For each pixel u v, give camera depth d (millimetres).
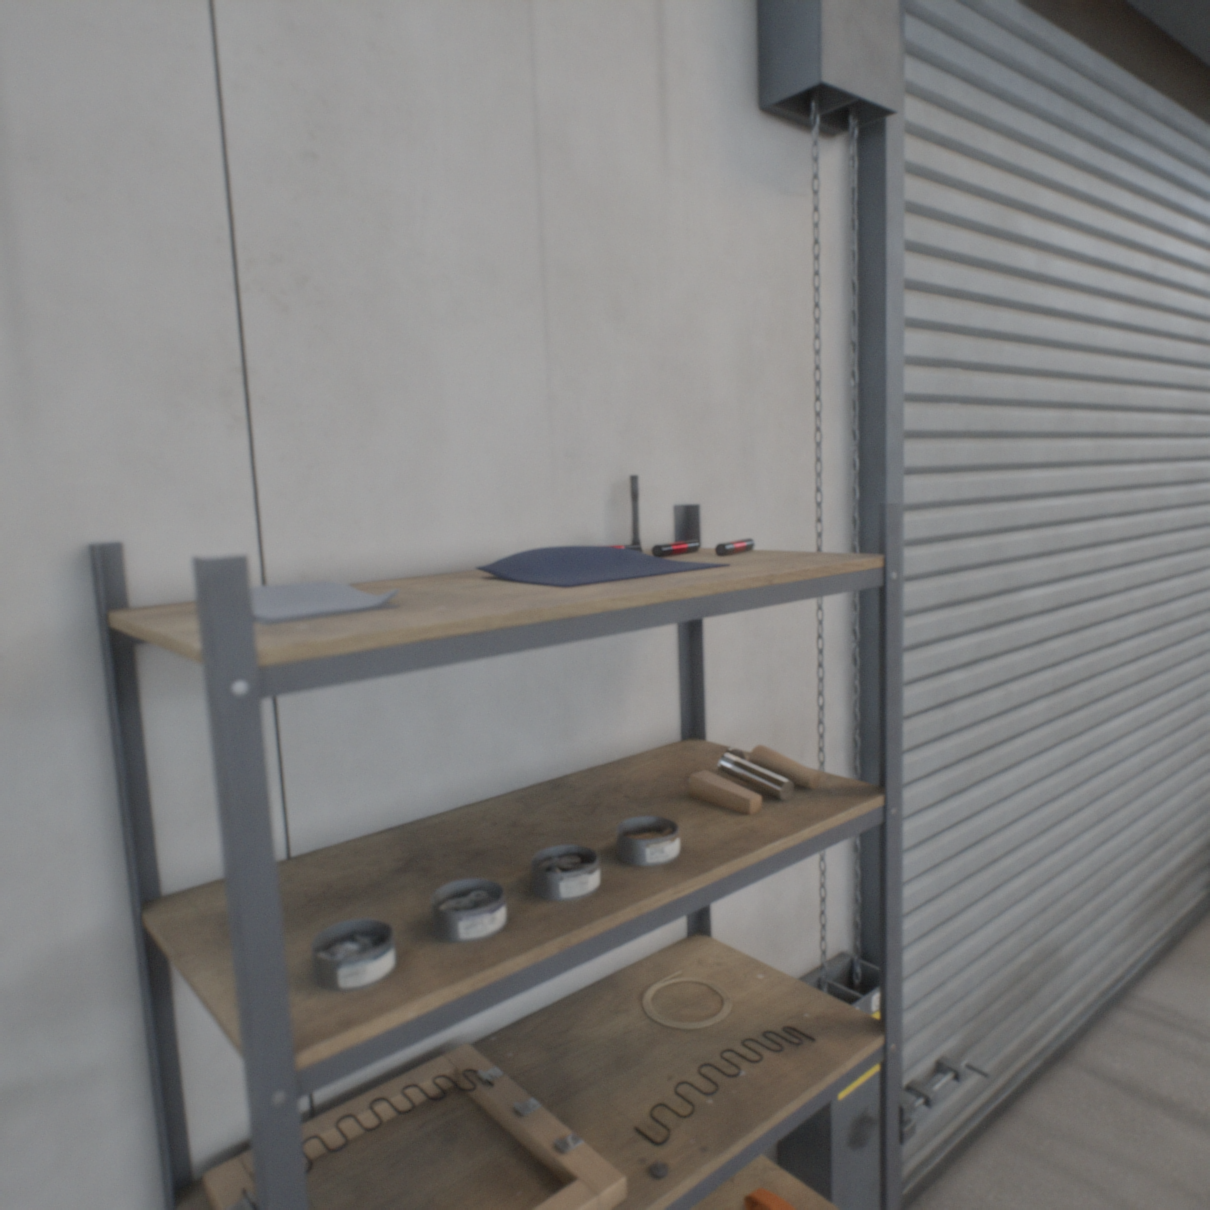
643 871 1154
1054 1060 2790
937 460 2142
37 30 994
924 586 2150
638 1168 1184
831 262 1921
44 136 1006
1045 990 2773
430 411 1338
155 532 1109
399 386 1303
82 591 1062
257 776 760
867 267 1939
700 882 1135
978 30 2119
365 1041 849
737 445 1774
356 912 1074
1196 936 3503
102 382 1060
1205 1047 2842
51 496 1035
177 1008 1167
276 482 1199
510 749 1476
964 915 2408
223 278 1138
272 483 1196
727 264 1719
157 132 1078
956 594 2244
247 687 748
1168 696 3277
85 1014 1098
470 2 1330
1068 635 2711
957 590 2246
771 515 1856
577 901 1079
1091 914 2950
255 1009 774
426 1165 1205
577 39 1458
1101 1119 2549
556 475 1495
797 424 1888
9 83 982
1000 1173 2370
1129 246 2790
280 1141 797
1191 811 3519
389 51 1256
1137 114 2723
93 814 1087
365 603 991
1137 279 2839
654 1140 1233
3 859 1031
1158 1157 2402
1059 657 2652
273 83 1159
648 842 1167
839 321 1954
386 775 1335
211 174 1120
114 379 1068
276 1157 796
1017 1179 2347
